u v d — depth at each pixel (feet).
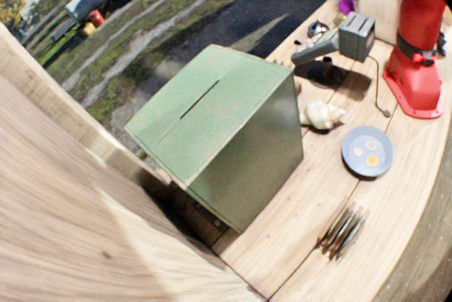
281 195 1.564
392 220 1.174
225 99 1.028
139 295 0.413
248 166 1.113
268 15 8.015
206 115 1.019
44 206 0.393
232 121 0.952
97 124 1.331
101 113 8.409
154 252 0.720
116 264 0.458
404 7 1.079
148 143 1.061
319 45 1.534
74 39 18.290
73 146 0.960
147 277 0.519
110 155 1.310
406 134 1.389
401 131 1.418
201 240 1.619
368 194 1.328
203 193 0.966
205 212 1.684
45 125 0.802
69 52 16.101
